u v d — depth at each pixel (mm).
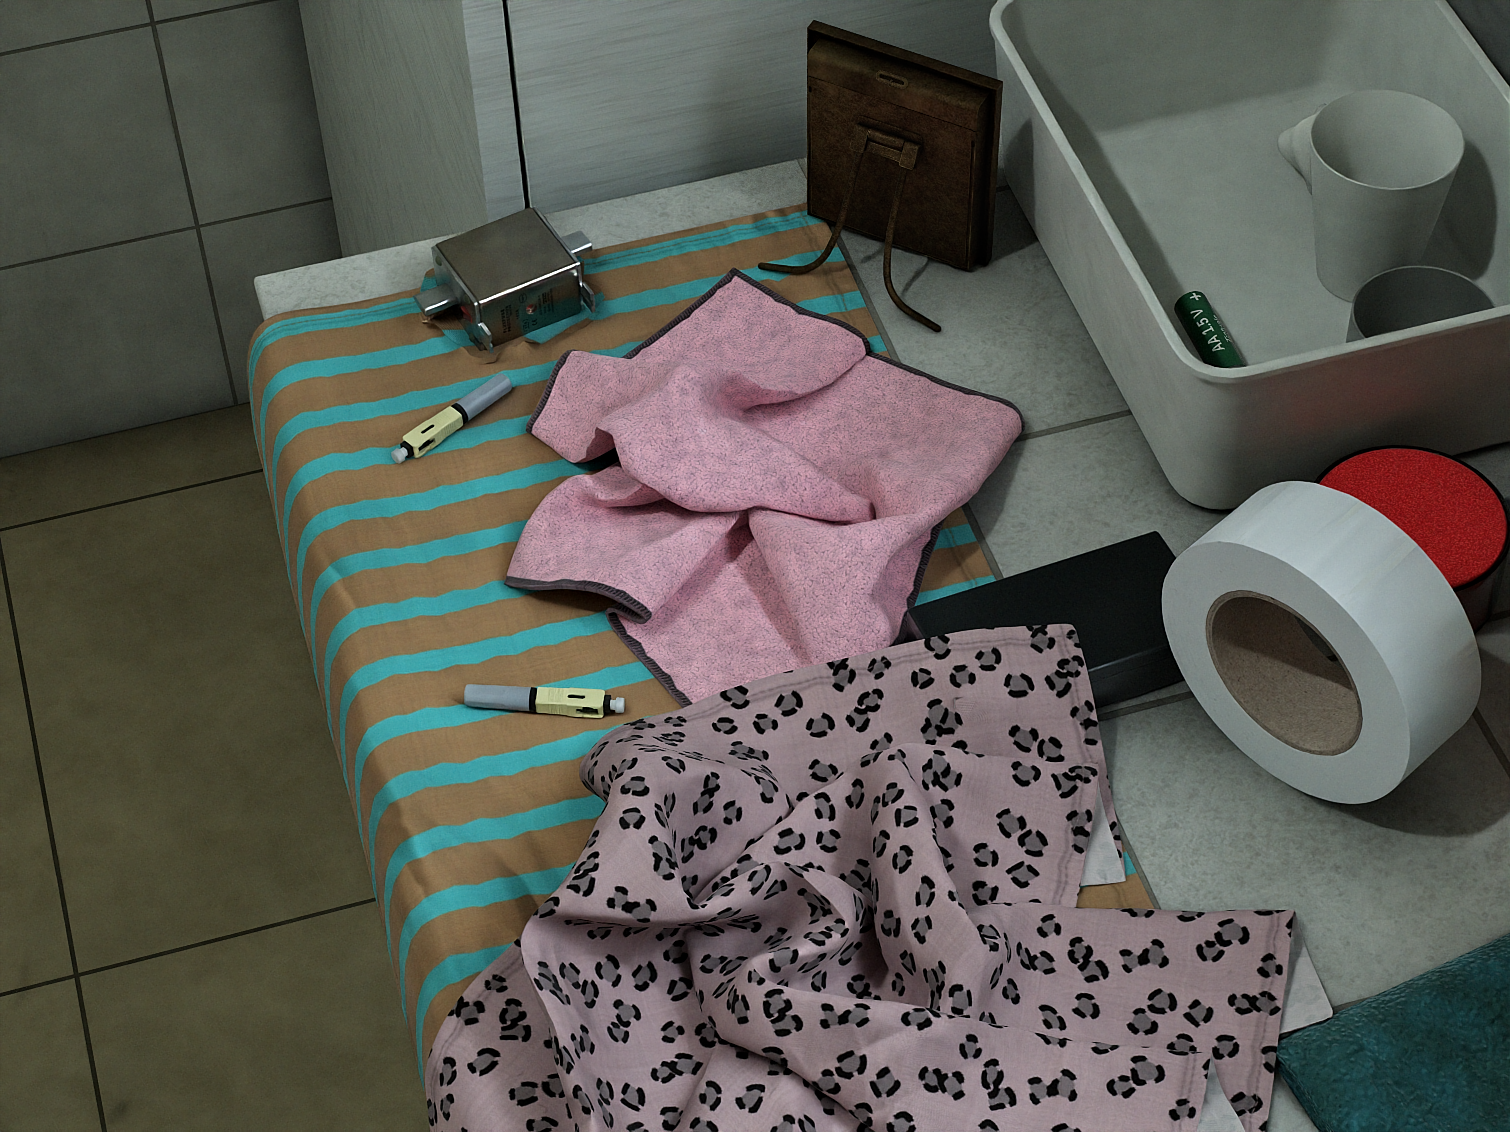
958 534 1232
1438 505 1187
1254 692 1139
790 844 1108
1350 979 1085
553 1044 1034
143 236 2381
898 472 1220
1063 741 1145
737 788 1106
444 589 1219
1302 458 1220
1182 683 1178
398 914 1132
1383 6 1360
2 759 2294
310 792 2265
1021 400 1283
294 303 1335
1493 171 1290
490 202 1386
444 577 1224
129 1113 2084
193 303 2445
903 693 1153
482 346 1306
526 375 1300
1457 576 1162
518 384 1296
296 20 2275
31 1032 2130
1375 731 1083
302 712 2317
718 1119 1043
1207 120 1395
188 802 2262
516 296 1296
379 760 1163
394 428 1280
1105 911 1097
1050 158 1281
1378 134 1303
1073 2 1332
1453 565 1166
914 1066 1033
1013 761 1131
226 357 2496
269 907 2196
